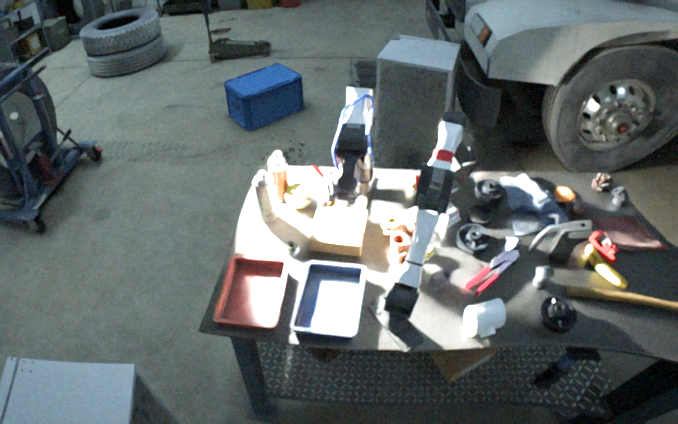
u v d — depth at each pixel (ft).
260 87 11.820
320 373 4.949
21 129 10.916
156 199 10.042
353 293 3.900
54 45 21.041
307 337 3.589
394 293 3.321
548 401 3.773
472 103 8.245
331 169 5.585
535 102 11.094
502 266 3.628
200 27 20.501
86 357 6.529
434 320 3.446
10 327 7.109
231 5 22.122
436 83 7.852
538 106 10.888
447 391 4.266
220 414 5.477
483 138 10.095
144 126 13.063
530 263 3.650
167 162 11.271
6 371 3.457
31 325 7.159
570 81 7.064
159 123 13.084
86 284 8.012
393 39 9.031
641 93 6.694
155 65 17.159
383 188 5.114
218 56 16.535
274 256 4.489
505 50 7.043
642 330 2.759
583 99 7.129
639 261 3.271
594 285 3.180
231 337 3.743
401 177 5.226
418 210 3.387
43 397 3.221
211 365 6.259
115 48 16.231
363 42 16.324
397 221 4.469
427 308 3.578
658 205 6.840
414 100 8.337
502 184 4.743
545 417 4.321
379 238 4.452
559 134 7.721
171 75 16.045
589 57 6.720
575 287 3.153
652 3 6.686
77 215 9.887
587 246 3.510
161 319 7.154
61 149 11.883
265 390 4.859
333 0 21.649
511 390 3.996
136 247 8.774
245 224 4.965
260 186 4.665
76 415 3.070
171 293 7.642
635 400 3.356
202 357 6.407
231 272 4.281
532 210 4.159
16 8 18.454
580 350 3.271
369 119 4.196
